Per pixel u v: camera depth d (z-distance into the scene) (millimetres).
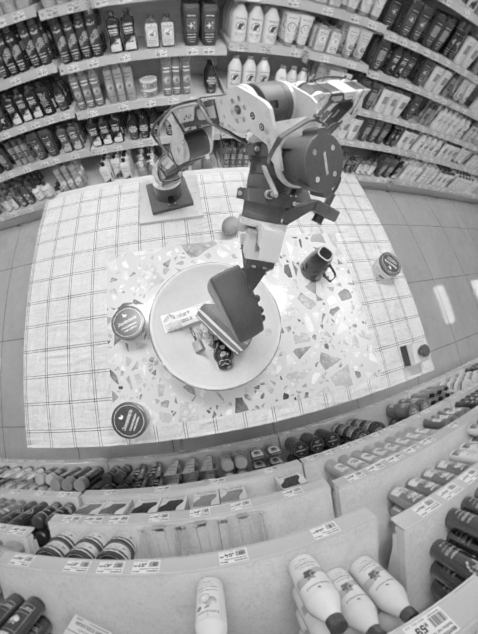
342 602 256
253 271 316
